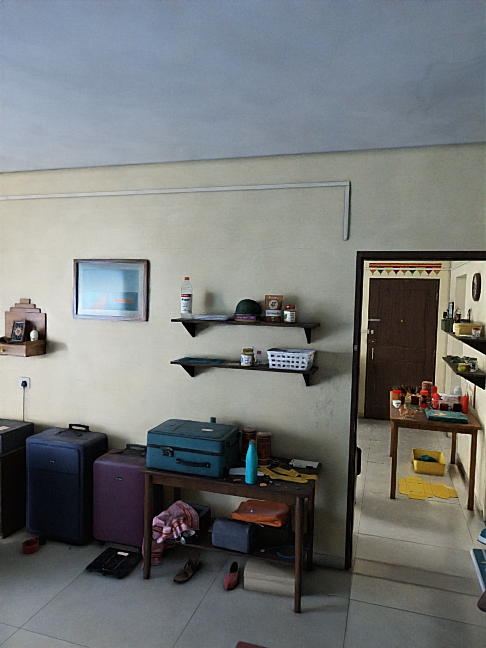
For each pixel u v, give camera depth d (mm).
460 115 2400
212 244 3335
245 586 2925
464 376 4113
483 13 1543
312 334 3158
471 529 3770
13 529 3529
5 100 2358
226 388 3356
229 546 2892
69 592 2856
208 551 3350
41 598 2794
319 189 3100
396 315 6954
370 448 5731
